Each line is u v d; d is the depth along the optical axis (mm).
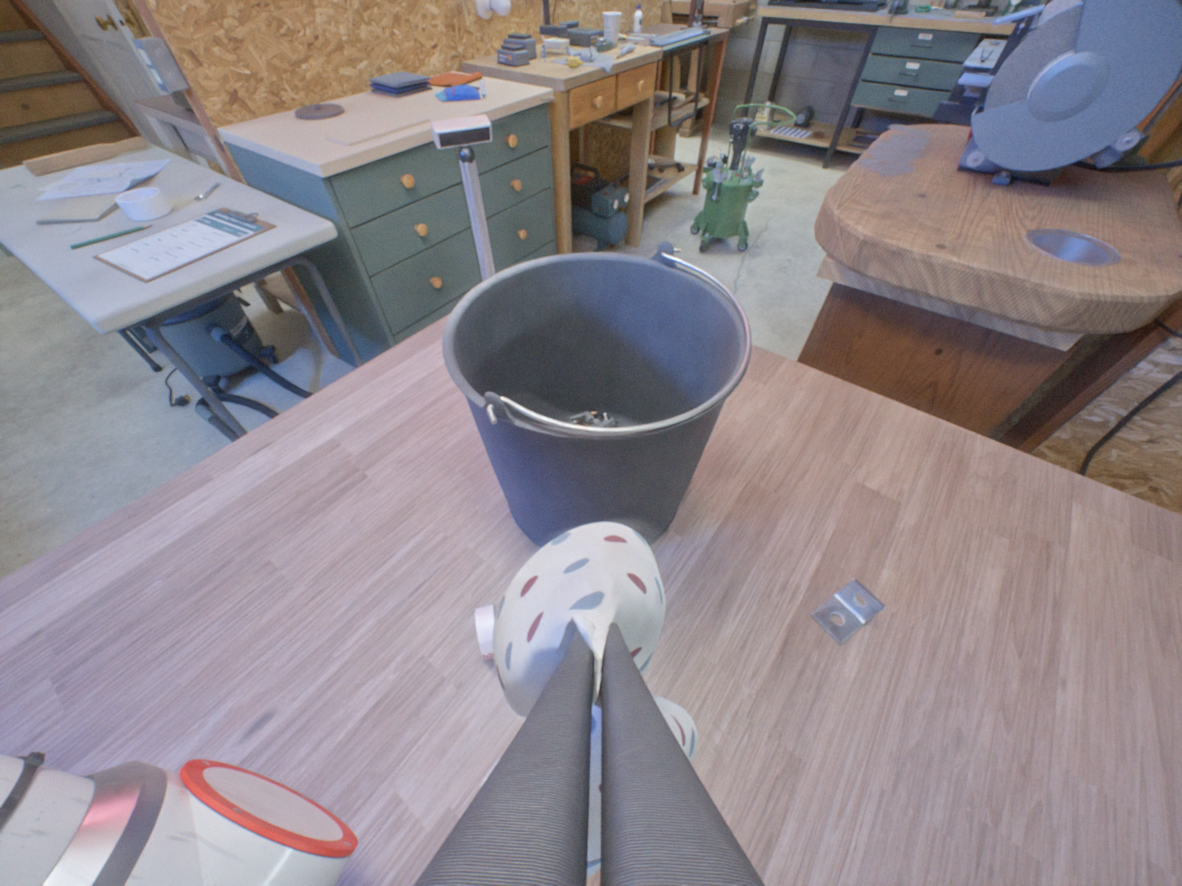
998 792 407
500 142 1510
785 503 610
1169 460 902
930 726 441
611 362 628
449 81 1619
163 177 1359
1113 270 659
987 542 570
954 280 698
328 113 1336
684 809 63
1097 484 628
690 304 504
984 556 558
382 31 1515
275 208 1205
